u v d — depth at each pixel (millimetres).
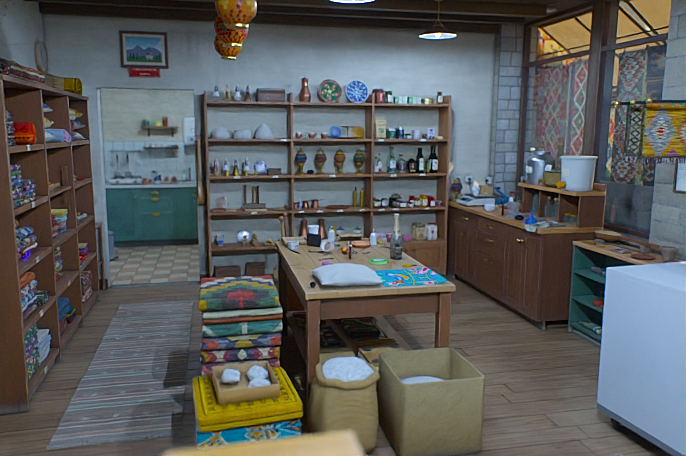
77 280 5046
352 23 6360
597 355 4518
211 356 3309
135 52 6022
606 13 5411
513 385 3978
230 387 3070
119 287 6403
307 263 4069
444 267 6776
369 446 3054
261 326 3342
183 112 8938
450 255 6870
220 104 6284
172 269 7213
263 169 6454
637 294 3117
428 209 6646
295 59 6385
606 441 3277
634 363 3160
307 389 3463
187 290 6278
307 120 6505
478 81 6862
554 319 5084
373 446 3073
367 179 6612
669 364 2947
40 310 3927
